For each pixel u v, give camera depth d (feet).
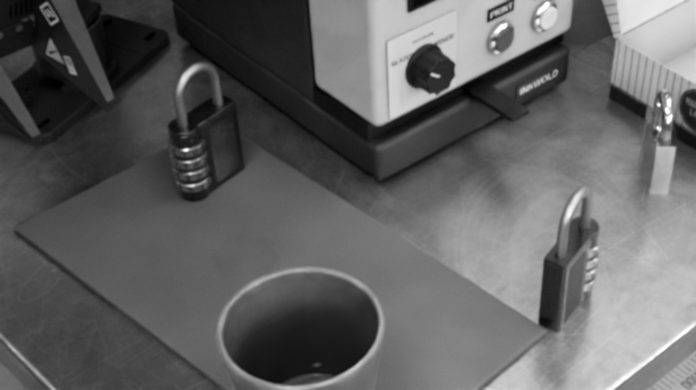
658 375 3.106
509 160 3.563
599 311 3.126
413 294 3.101
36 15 2.775
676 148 3.663
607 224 3.382
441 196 3.420
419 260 3.196
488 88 3.530
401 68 3.212
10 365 2.970
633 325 3.097
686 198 3.490
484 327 3.032
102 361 2.889
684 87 3.573
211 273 3.106
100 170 3.398
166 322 2.971
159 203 3.289
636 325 3.098
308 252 3.189
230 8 3.533
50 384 2.829
